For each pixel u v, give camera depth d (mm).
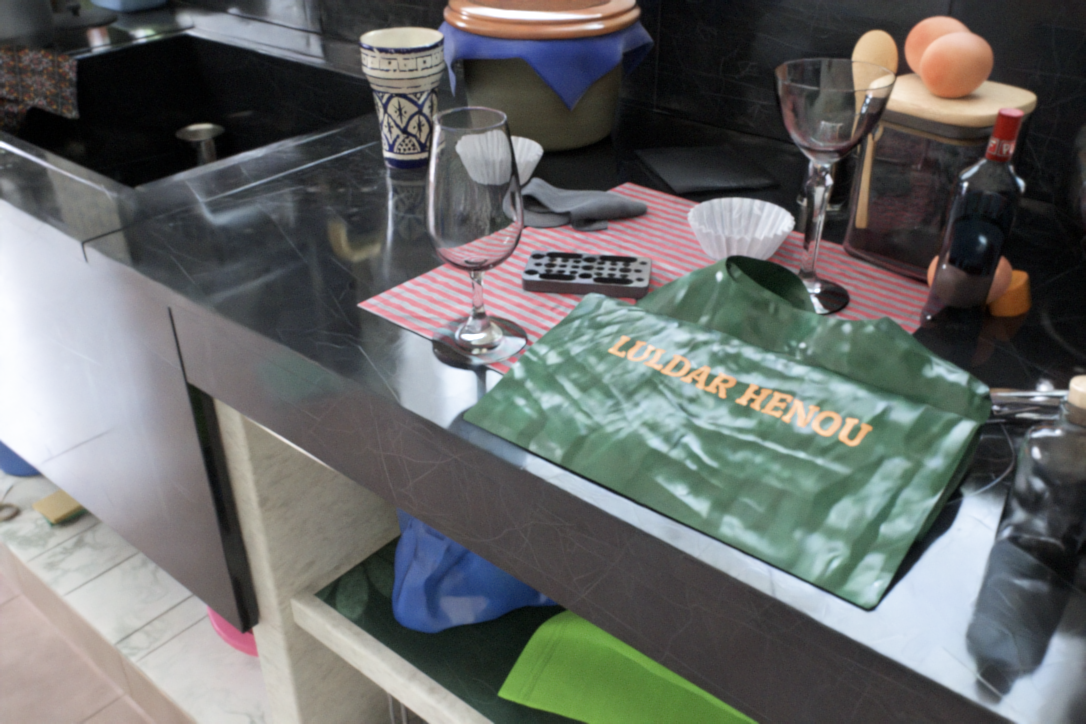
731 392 581
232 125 1510
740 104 1053
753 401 573
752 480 532
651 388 592
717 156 977
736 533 509
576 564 565
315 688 1026
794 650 479
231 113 1499
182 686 1276
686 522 518
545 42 920
